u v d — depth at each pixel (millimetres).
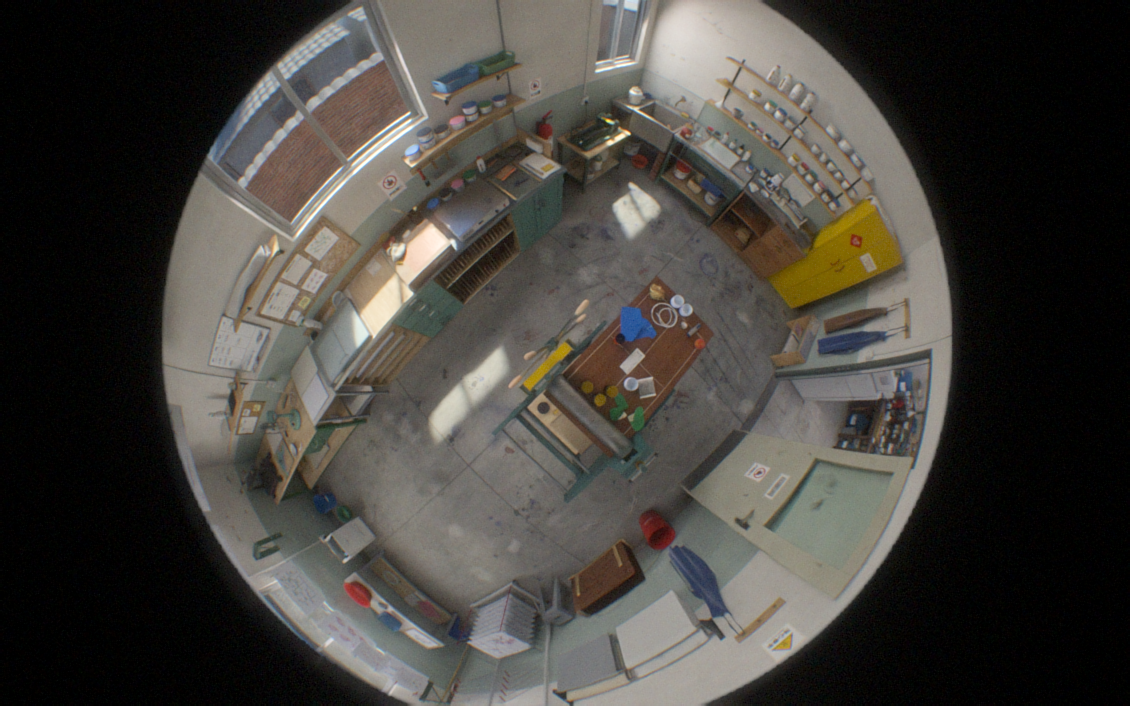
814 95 627
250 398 1112
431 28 531
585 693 471
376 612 1194
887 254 830
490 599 1843
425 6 350
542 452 2184
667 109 2018
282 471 1328
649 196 2680
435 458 2160
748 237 2436
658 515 1944
